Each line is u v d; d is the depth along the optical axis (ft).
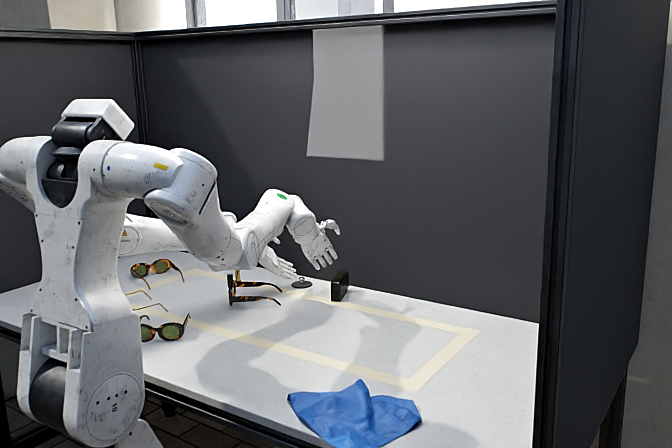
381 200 6.157
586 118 2.776
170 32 7.153
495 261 5.622
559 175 2.768
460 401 4.265
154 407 8.845
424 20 5.424
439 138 5.679
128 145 3.573
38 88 6.683
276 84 6.583
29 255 6.809
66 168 3.883
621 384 5.041
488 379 4.554
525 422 3.997
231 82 6.924
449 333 5.353
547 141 5.151
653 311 5.121
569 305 2.907
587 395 3.523
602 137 3.094
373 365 4.810
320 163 6.476
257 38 6.598
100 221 3.780
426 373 4.663
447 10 5.292
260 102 6.753
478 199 5.591
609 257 3.609
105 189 3.604
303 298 6.250
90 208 3.682
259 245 4.459
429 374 4.646
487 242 5.627
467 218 5.688
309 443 3.991
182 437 8.095
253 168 7.004
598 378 3.752
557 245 2.816
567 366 3.016
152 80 7.622
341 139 6.271
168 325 5.282
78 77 7.054
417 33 5.590
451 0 5.562
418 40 5.598
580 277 3.035
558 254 2.820
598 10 2.738
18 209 6.650
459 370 4.699
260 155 6.907
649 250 5.044
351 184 6.315
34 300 4.004
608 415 5.156
